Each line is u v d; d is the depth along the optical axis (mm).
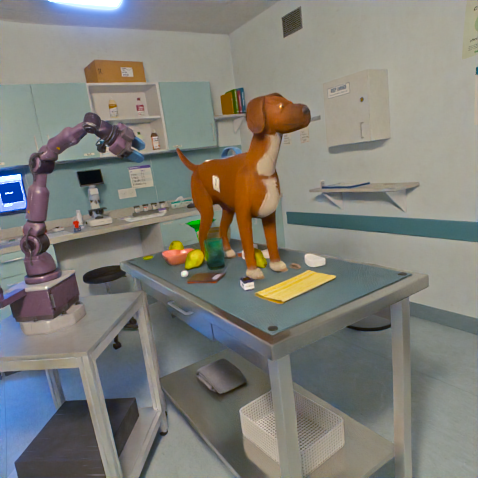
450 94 2163
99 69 2921
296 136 3306
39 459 1413
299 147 3304
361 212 2892
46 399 2275
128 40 3302
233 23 3521
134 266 1689
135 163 3456
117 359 2663
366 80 2370
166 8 2985
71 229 2955
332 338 2544
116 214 3398
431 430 1624
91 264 3354
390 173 2612
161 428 1825
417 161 2427
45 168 1311
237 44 3725
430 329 2484
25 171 3001
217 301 1103
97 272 2897
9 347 1283
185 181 3738
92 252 3317
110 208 3384
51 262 1426
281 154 3523
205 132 3443
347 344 2442
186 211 3164
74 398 2250
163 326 3113
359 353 2319
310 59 2988
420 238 2527
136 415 1729
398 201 2507
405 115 2426
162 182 3613
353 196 2923
